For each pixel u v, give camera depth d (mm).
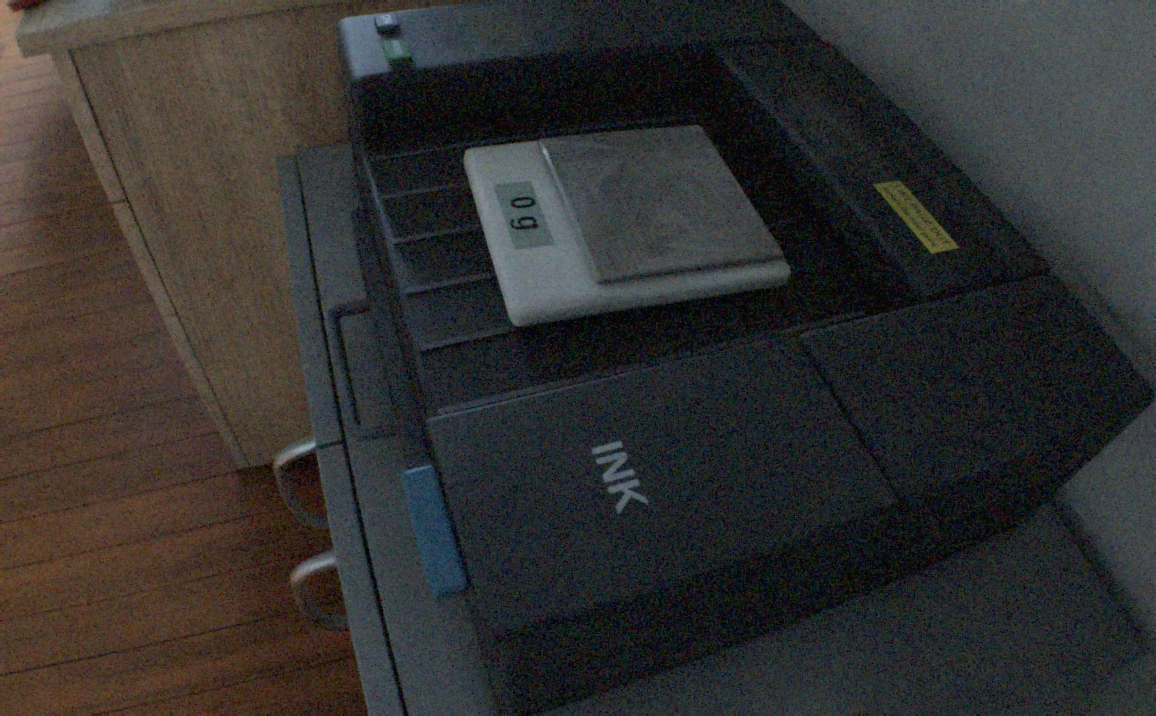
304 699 911
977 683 389
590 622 261
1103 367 350
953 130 513
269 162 711
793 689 384
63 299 1291
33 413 1131
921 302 376
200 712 881
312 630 971
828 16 613
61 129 1621
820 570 324
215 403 953
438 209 439
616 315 398
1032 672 394
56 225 1413
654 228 406
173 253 749
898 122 475
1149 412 403
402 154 467
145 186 677
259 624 967
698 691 380
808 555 294
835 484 293
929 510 315
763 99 475
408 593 401
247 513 1069
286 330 897
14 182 1490
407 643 383
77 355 1214
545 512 275
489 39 490
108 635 926
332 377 506
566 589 257
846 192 419
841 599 402
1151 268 384
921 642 404
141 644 925
